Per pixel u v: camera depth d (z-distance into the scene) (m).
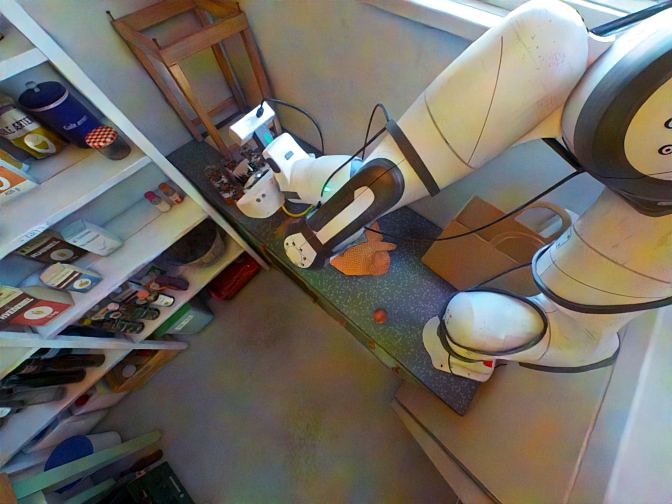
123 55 0.732
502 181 0.562
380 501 1.188
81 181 0.659
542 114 0.191
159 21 0.717
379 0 0.418
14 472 1.013
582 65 0.166
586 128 0.148
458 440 0.598
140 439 1.189
